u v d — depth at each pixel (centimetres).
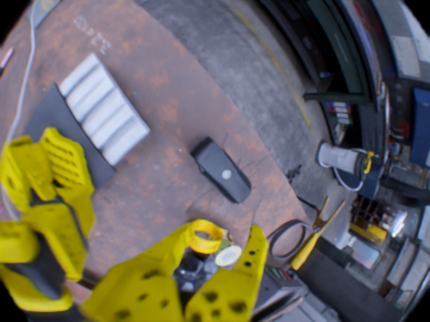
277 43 111.2
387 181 116.8
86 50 11.4
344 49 61.3
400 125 84.8
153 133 18.8
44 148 8.3
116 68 14.4
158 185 20.8
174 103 18.8
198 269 22.9
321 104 152.7
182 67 17.8
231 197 22.7
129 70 15.2
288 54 119.0
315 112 153.2
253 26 98.0
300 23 91.5
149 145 19.0
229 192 22.1
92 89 11.2
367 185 140.3
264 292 26.1
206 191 24.1
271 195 30.4
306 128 151.9
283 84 125.1
